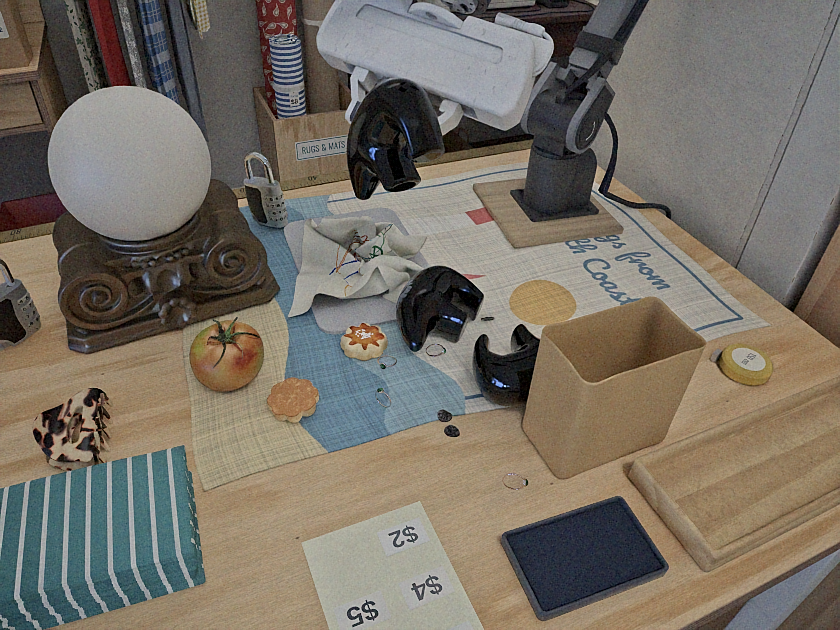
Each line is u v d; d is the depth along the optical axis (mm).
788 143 715
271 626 430
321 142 2158
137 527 437
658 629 436
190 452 542
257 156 758
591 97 739
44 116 1628
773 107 717
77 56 1995
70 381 600
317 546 478
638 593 457
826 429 575
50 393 587
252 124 2376
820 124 668
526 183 840
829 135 661
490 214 856
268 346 646
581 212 842
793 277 747
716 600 453
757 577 468
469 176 941
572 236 810
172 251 624
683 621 441
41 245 774
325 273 736
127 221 570
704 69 796
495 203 862
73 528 434
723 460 545
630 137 956
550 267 769
